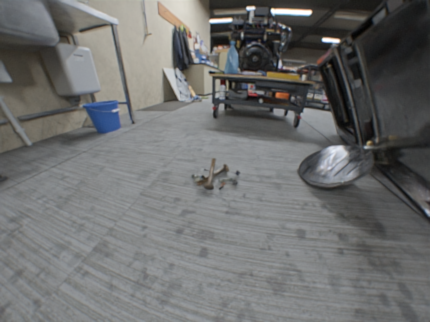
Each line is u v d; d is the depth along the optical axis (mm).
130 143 854
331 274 254
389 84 334
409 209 397
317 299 217
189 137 960
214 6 3991
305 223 379
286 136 1047
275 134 1075
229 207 441
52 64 788
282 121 1467
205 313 204
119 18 1333
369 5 3111
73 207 382
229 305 216
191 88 3104
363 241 313
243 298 226
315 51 7920
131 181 526
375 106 448
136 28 1598
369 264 262
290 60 8161
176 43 2455
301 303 214
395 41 259
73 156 678
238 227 375
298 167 659
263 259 294
